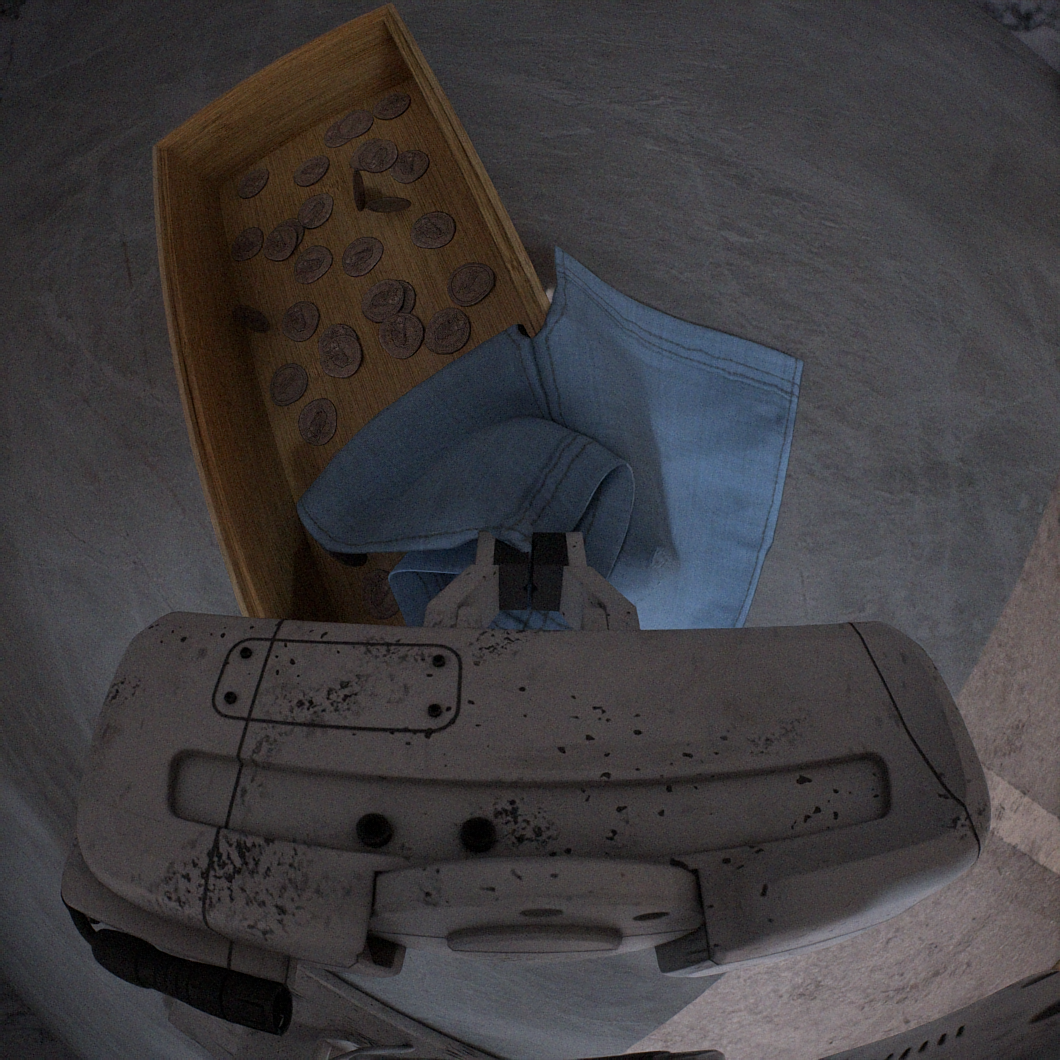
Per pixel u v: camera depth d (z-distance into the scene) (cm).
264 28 26.6
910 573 22.3
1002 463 21.4
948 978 100.0
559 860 6.9
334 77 22.1
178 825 7.8
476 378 20.5
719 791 9.3
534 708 10.6
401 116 24.6
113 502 28.1
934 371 21.9
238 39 26.9
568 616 15.9
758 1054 109.3
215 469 20.3
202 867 7.2
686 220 23.4
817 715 10.3
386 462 23.7
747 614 23.4
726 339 23.1
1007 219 20.5
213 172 24.8
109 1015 33.0
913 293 21.8
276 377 25.6
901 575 22.4
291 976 7.3
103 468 28.2
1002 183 20.3
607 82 23.6
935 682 10.4
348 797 9.1
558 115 24.0
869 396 22.4
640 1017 24.5
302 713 10.1
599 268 24.0
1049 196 19.6
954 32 19.5
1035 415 20.9
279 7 26.4
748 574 23.2
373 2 25.3
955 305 21.5
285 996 7.1
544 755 9.8
